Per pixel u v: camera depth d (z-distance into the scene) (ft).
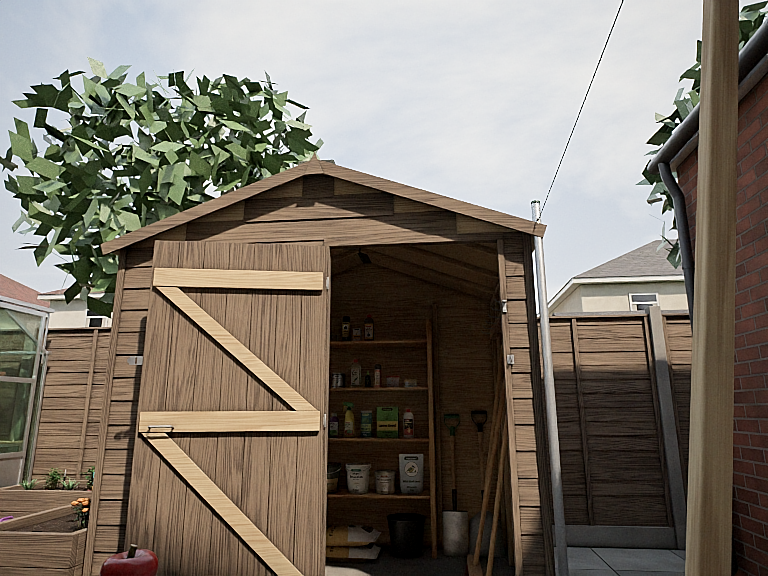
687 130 10.224
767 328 8.694
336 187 9.271
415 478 13.002
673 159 11.533
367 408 14.249
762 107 8.644
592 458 13.747
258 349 8.349
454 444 13.531
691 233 11.226
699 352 2.027
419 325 14.599
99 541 8.323
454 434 13.640
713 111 2.202
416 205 9.018
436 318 14.475
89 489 13.396
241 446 7.988
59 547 8.269
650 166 11.926
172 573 7.485
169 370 8.107
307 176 9.373
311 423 8.124
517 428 7.982
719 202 2.113
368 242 8.911
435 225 8.868
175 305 8.342
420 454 13.229
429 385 13.121
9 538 8.394
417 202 9.028
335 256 13.807
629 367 14.152
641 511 13.335
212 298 8.440
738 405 9.627
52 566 8.214
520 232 8.680
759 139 8.751
